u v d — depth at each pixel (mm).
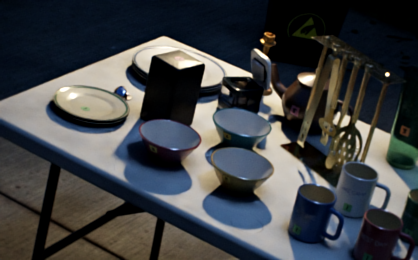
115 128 2564
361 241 2245
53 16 5040
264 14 5618
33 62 4568
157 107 2586
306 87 2707
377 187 2571
